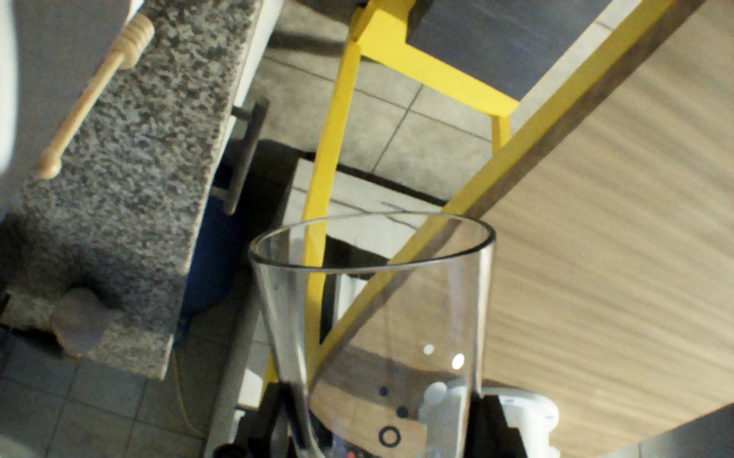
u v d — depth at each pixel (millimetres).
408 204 1554
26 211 448
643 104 289
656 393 534
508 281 418
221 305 1906
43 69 150
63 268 509
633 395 540
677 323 439
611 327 452
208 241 1448
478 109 1224
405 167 1587
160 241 459
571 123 309
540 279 413
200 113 352
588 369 507
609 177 331
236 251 1555
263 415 202
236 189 565
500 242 386
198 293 1459
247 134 510
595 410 572
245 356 1217
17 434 1455
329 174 925
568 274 405
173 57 321
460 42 990
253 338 1184
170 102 347
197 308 1502
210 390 1740
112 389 1629
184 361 1759
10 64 135
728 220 346
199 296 1467
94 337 517
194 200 416
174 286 508
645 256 381
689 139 302
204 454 1629
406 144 1524
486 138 1479
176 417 1657
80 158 393
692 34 255
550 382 532
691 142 304
